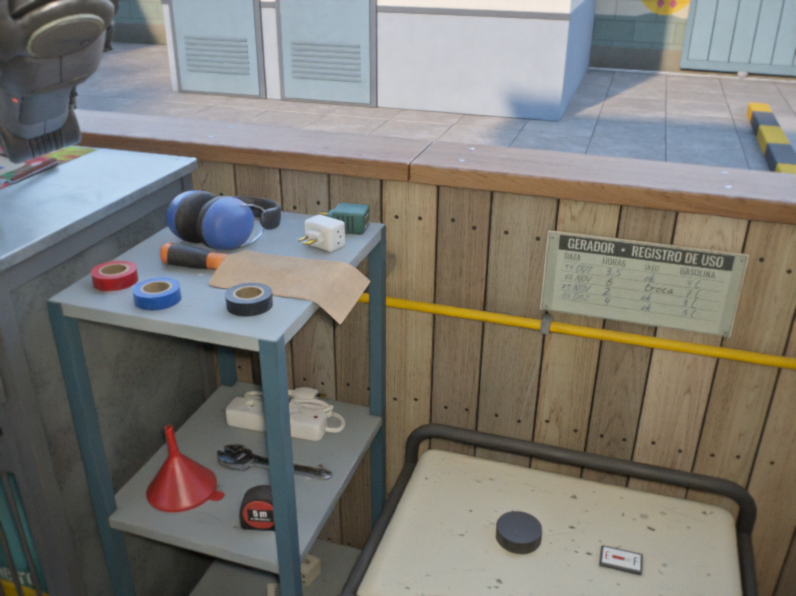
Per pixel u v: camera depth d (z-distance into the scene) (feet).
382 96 19.941
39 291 3.445
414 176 4.113
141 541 4.556
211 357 4.968
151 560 4.695
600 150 16.455
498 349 4.482
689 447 4.363
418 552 3.592
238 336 3.052
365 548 3.898
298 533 3.766
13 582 4.505
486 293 4.353
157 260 3.703
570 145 16.805
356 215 3.964
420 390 4.788
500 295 4.326
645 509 3.860
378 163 4.147
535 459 4.742
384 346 4.484
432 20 18.693
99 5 2.016
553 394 4.499
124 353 4.131
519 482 4.046
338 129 17.969
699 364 4.126
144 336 4.289
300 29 19.738
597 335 4.118
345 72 19.857
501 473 4.112
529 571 3.488
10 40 1.924
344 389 4.981
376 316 4.355
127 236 4.008
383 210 4.328
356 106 20.211
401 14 18.868
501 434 4.738
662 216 3.846
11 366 3.283
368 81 19.766
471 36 18.564
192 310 3.230
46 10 1.918
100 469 3.730
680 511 3.847
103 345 3.947
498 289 4.314
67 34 2.027
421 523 3.766
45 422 3.605
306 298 3.323
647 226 3.892
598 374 4.346
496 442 4.257
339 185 4.350
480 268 4.294
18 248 3.177
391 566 3.512
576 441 4.589
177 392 4.713
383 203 4.309
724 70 24.175
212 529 3.785
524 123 18.630
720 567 3.508
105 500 3.805
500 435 4.296
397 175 4.142
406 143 4.451
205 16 20.417
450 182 4.062
